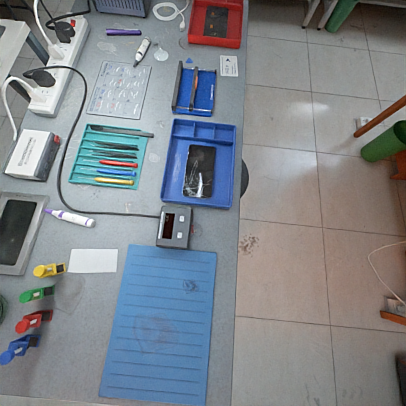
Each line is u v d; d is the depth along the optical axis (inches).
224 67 22.01
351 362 40.82
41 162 16.32
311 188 51.85
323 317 43.03
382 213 50.73
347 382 39.78
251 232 47.72
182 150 18.64
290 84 61.90
